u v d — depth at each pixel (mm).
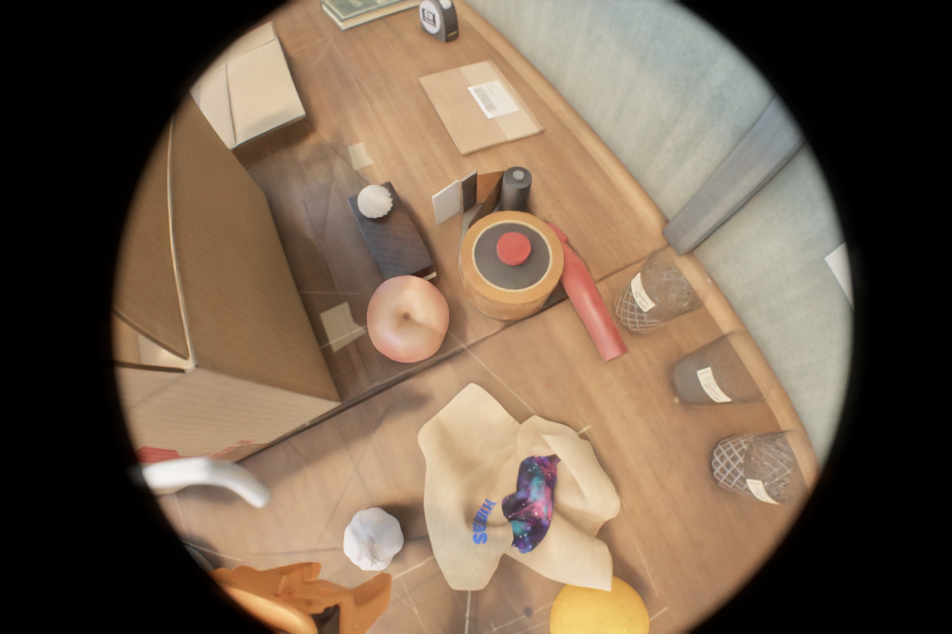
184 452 206
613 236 389
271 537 273
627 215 400
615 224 395
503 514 243
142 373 109
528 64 494
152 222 133
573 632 203
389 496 292
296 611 95
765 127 223
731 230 323
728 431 318
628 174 422
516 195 350
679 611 260
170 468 50
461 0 564
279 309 270
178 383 137
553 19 400
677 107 313
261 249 294
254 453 301
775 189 259
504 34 514
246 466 294
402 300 271
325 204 393
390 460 302
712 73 258
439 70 482
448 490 244
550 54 444
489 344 341
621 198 408
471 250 315
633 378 334
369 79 473
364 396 323
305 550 272
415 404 319
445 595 265
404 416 315
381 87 466
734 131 270
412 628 255
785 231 267
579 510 258
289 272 350
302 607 101
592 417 320
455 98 453
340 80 471
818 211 227
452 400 317
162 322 119
